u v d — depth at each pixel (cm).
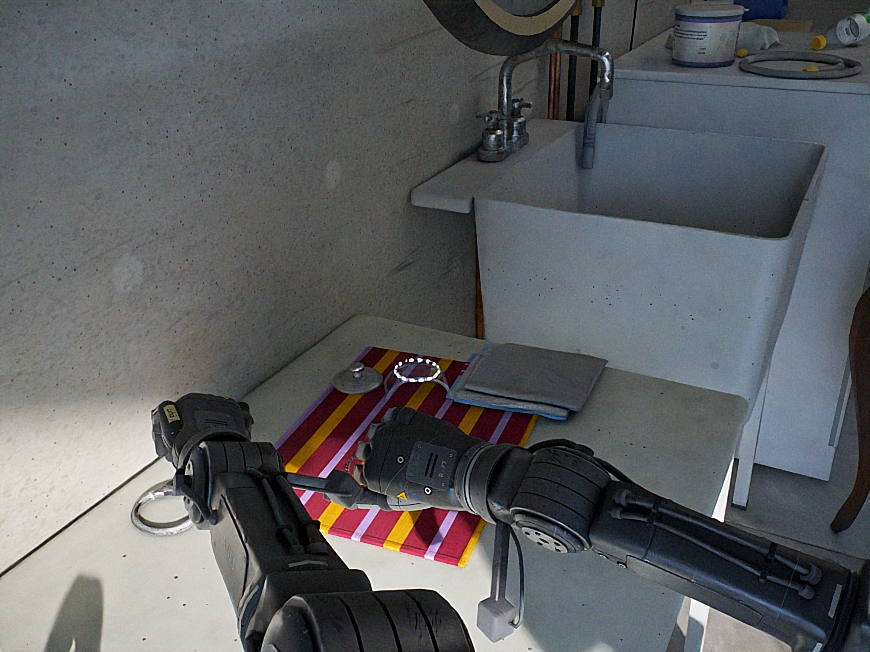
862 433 182.7
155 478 97.6
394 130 139.3
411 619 37.7
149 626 77.8
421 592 40.3
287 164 115.5
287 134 114.3
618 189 188.2
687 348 135.7
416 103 144.1
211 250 105.1
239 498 56.1
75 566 85.1
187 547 87.1
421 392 112.4
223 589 81.7
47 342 86.0
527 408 106.0
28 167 80.3
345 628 36.1
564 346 146.6
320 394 113.3
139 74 90.0
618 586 80.8
